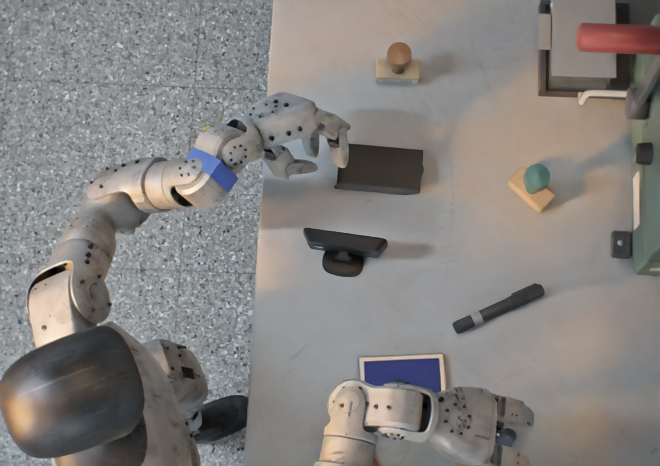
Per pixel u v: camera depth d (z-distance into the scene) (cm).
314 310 163.9
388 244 166.1
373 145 169.7
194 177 148.0
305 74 172.5
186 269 258.5
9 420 121.1
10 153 265.7
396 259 165.5
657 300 163.5
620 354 161.8
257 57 270.4
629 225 166.2
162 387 145.0
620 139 169.3
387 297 164.2
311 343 162.8
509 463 145.2
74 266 143.4
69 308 141.1
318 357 162.3
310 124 153.7
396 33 173.8
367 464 137.9
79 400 119.2
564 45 165.4
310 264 165.5
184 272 258.4
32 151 265.7
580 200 167.2
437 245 165.9
